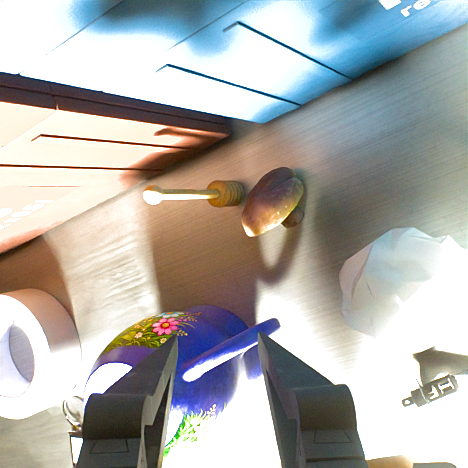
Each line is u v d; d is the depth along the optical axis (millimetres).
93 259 539
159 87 304
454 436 405
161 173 496
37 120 301
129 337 397
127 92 296
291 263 449
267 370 252
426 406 412
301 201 441
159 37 250
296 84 376
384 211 413
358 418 435
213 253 480
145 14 227
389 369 421
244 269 468
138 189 509
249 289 468
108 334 539
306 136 434
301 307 448
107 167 423
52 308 550
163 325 408
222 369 406
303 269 445
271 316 461
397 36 352
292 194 402
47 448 589
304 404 199
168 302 505
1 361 590
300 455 199
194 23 248
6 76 275
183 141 427
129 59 261
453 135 387
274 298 458
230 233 471
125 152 404
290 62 329
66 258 555
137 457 188
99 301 541
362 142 416
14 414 551
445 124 389
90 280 543
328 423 198
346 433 197
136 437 195
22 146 327
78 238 545
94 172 418
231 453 489
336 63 362
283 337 458
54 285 565
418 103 396
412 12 321
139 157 427
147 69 277
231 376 413
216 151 470
